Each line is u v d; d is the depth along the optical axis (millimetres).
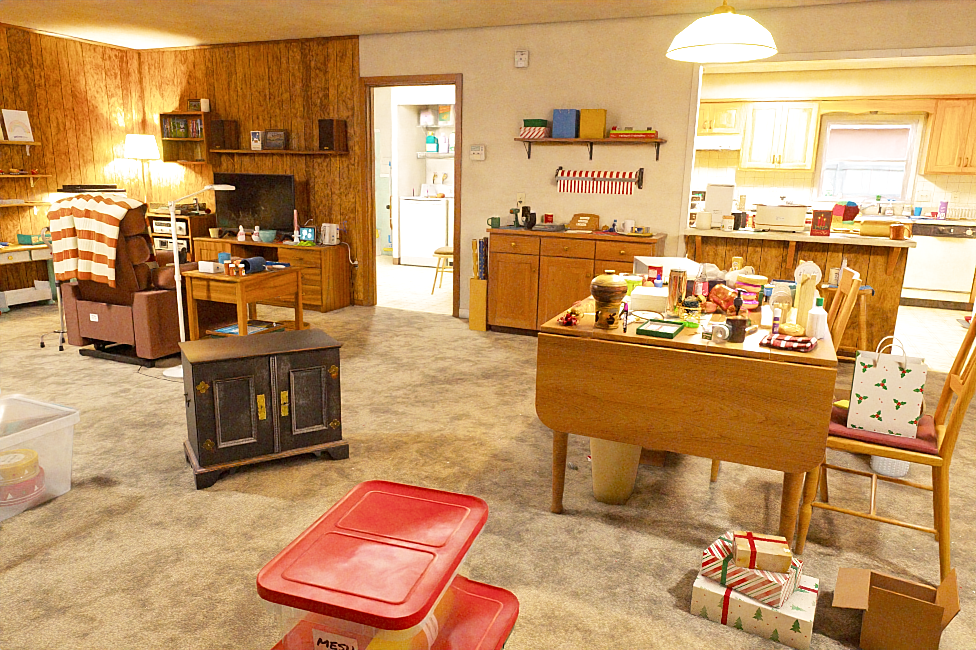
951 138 6864
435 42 5640
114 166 6855
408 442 3265
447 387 4105
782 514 2277
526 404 3836
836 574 2261
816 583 2045
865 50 4438
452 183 9548
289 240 6461
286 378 2865
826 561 2335
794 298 2822
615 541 2431
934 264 6876
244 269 4201
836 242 4558
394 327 5612
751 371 2147
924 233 6853
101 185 6502
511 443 3284
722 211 5105
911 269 6966
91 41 6466
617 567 2271
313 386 2940
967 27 4210
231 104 6609
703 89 7694
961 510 2721
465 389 4075
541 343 2420
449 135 9422
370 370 4410
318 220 6465
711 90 7662
